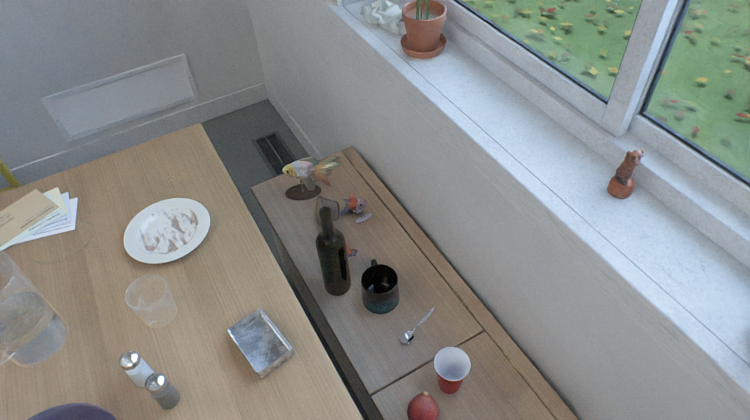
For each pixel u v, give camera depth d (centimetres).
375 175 172.8
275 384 95.3
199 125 146.5
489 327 134.1
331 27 157.4
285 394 94.0
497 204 115.8
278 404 92.8
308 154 248.5
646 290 81.7
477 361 128.1
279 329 102.7
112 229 122.2
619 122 96.1
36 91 221.0
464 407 120.8
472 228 131.2
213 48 247.5
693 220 88.9
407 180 156.2
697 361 79.5
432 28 122.0
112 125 246.3
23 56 210.3
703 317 78.1
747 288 81.1
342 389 94.1
